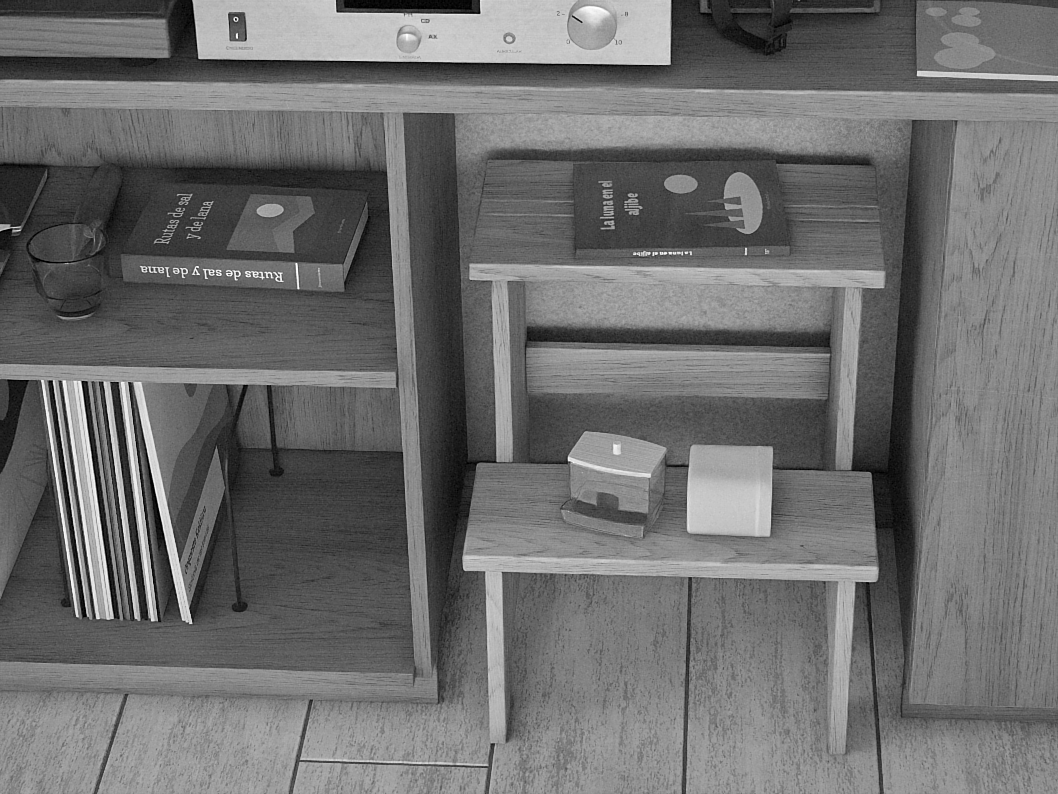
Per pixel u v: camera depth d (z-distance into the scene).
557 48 2.265
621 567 2.552
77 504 2.671
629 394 2.860
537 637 2.848
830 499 2.630
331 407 2.983
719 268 2.540
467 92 2.266
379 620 2.737
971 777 2.636
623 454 2.583
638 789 2.631
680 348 2.829
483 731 2.714
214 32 2.281
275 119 2.780
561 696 2.760
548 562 2.556
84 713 2.753
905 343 2.769
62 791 2.647
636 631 2.853
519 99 2.266
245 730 2.723
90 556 2.703
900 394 2.823
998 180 2.289
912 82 2.251
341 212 2.659
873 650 2.819
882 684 2.766
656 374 2.843
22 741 2.716
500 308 2.600
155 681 2.763
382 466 2.984
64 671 2.691
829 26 2.354
